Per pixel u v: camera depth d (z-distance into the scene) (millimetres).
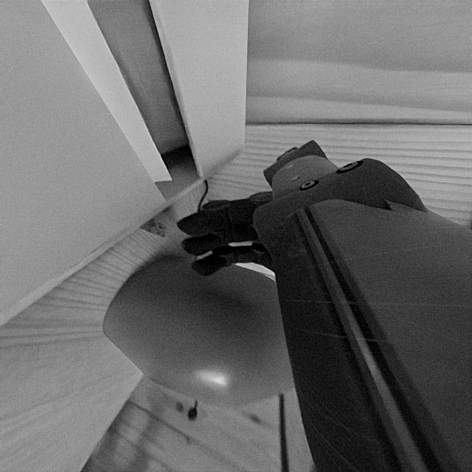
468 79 92
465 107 101
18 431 100
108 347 149
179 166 64
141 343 106
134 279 139
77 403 138
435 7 78
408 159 134
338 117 125
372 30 89
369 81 104
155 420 859
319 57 102
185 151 83
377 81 103
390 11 83
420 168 136
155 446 792
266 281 147
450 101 101
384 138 127
